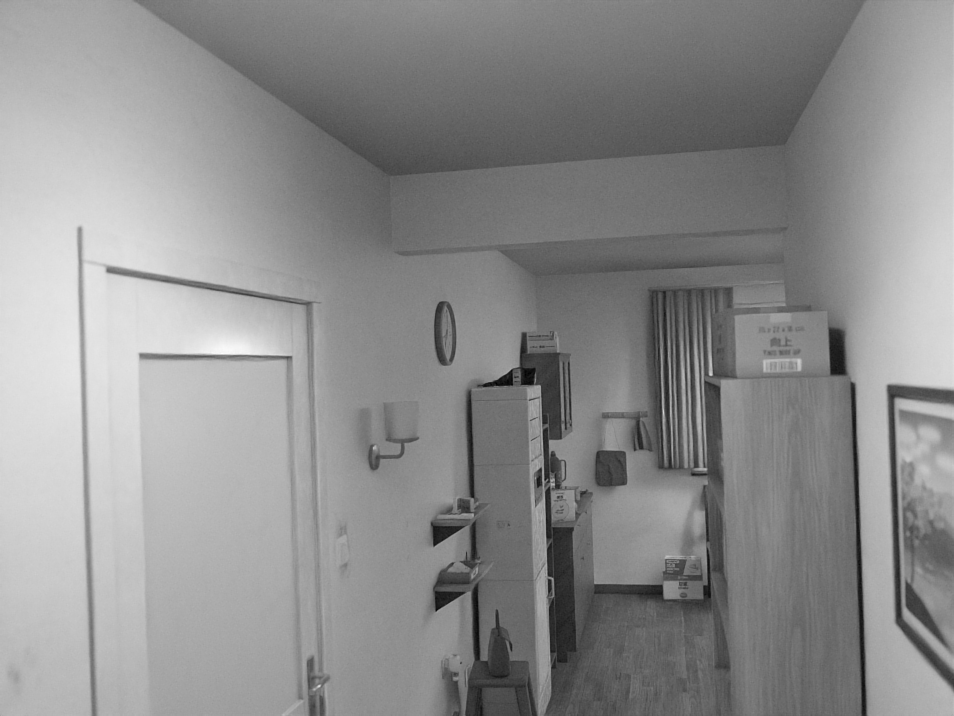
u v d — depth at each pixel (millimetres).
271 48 2015
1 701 1318
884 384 1826
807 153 2636
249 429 2199
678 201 3157
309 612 2481
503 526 4493
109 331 1625
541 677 4601
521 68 2211
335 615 2662
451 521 3769
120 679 1615
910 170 1579
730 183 3121
